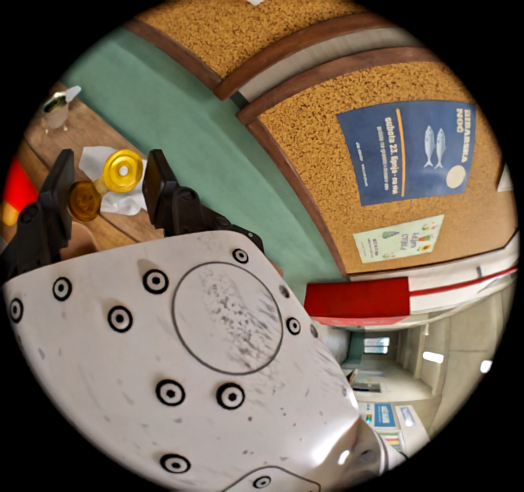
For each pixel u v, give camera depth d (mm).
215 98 170
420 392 953
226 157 278
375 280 584
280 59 95
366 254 417
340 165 219
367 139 160
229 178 328
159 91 147
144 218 269
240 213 433
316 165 236
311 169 246
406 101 78
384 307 495
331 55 78
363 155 185
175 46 67
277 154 229
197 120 209
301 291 999
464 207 127
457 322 958
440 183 139
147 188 70
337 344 4606
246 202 387
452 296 524
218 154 275
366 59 56
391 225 286
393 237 314
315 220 346
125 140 219
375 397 1571
